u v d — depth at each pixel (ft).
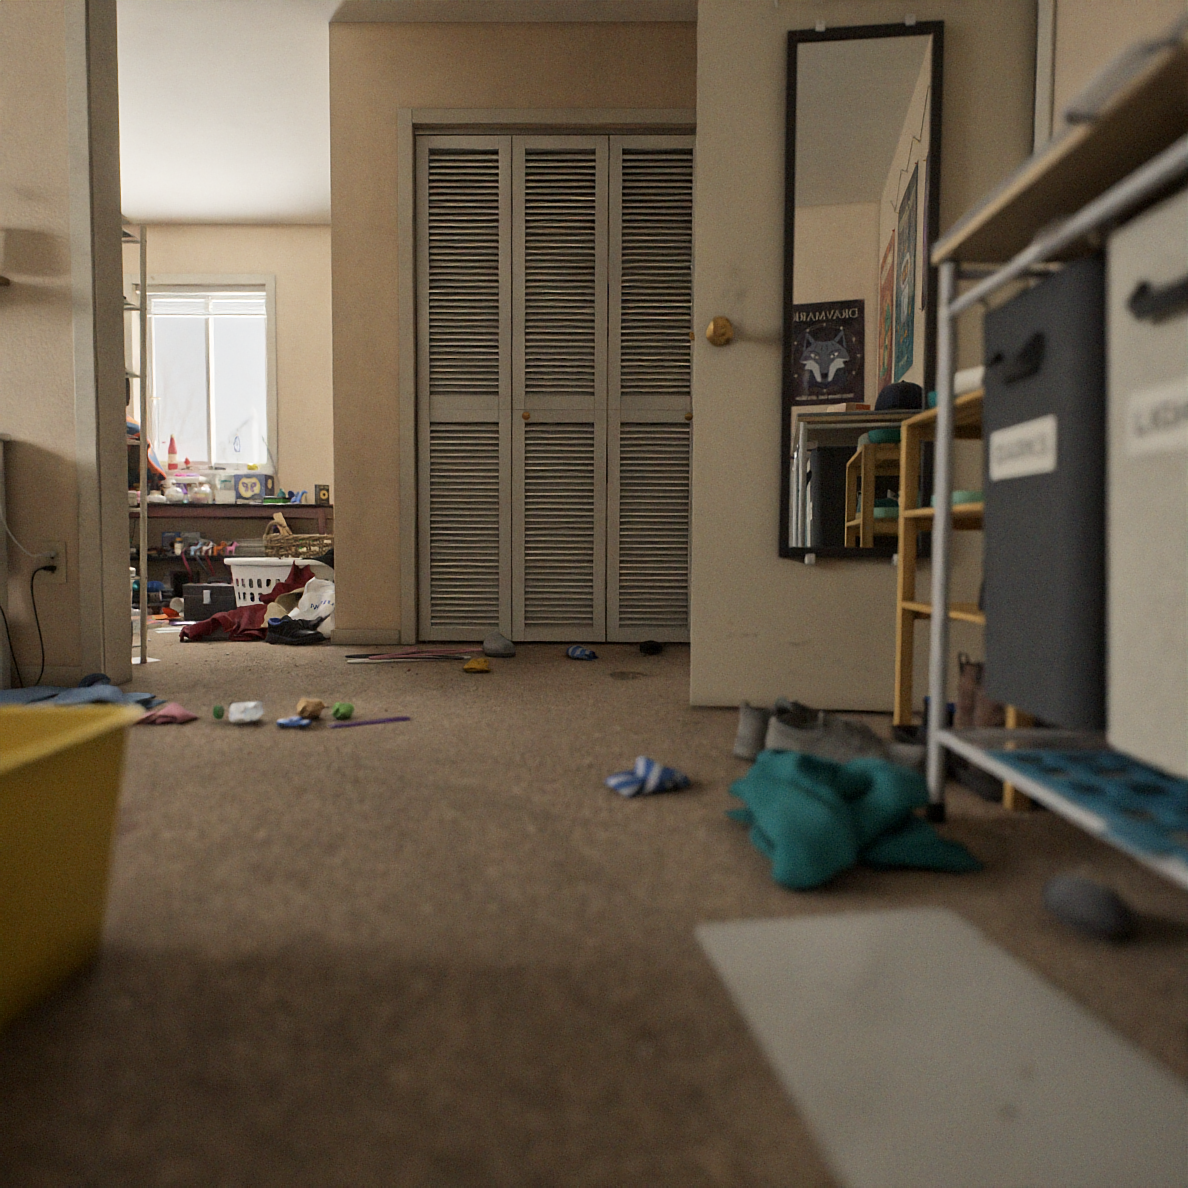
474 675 8.123
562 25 10.191
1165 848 2.284
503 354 10.501
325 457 16.895
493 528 10.671
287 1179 1.667
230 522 16.987
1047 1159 1.729
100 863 2.515
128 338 16.776
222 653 9.650
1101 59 5.176
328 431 16.867
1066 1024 2.216
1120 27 4.986
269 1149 1.750
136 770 4.662
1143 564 2.578
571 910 2.904
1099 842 3.603
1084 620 2.972
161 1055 2.069
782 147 6.169
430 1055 2.075
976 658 6.185
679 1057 2.072
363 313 10.399
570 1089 1.948
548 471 10.617
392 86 10.253
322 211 16.046
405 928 2.761
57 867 2.298
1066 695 3.037
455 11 10.009
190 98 11.997
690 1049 2.105
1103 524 2.929
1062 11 5.624
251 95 11.908
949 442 3.758
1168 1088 1.963
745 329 6.267
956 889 3.100
